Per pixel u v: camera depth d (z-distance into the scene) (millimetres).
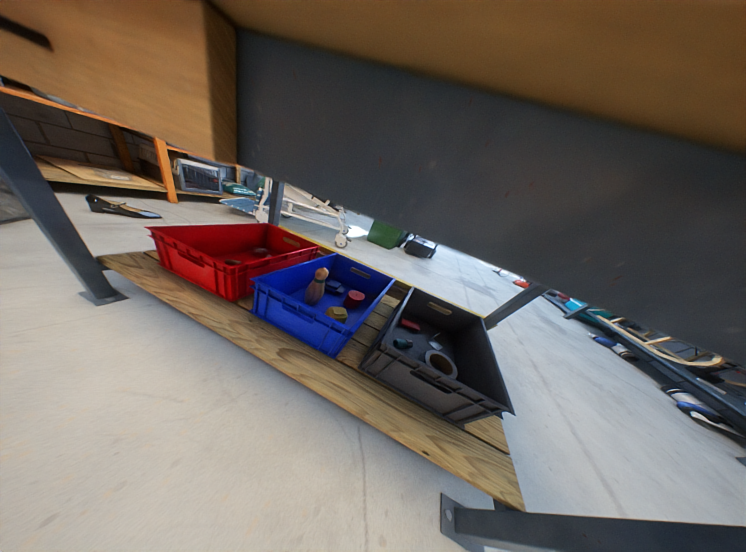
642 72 55
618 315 104
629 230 87
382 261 1800
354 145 112
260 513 322
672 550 193
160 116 132
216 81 110
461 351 614
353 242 2059
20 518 256
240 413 433
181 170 1317
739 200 72
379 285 753
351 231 2512
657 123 70
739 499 690
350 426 483
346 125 108
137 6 102
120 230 886
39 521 258
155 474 322
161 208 1236
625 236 88
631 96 64
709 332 94
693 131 68
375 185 118
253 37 104
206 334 574
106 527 269
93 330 483
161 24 102
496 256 112
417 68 87
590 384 1061
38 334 439
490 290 2183
